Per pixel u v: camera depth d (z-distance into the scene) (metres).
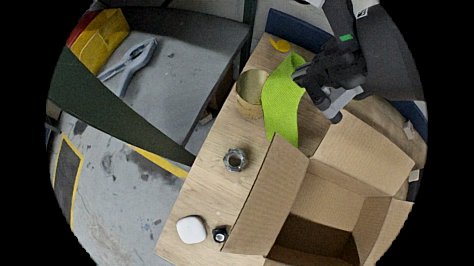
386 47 0.061
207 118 0.764
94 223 1.045
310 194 0.361
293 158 0.249
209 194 0.362
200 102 0.417
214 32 0.481
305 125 0.408
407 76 0.056
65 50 0.059
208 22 0.495
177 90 0.425
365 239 0.264
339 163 0.260
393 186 0.240
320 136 0.402
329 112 0.119
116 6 0.571
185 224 0.327
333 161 0.262
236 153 0.367
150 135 0.236
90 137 1.263
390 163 0.230
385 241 0.205
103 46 0.408
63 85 0.072
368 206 0.324
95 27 0.406
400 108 0.415
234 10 0.471
